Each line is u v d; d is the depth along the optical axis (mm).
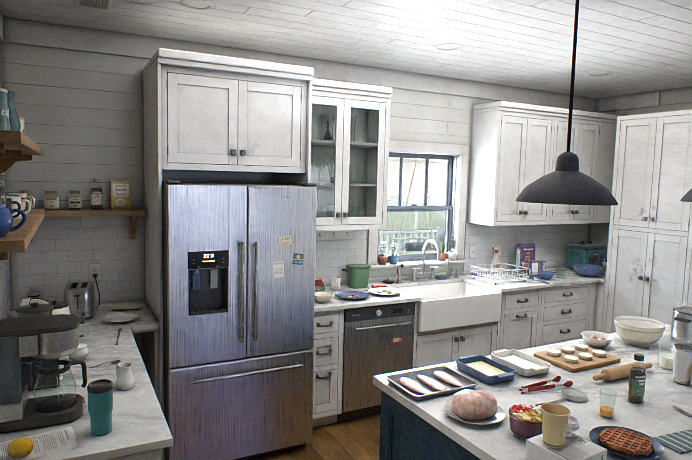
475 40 3453
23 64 3255
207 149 3208
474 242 5081
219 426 3188
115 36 3460
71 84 3388
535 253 5481
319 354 3689
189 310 3124
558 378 2383
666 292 4469
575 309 4938
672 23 2967
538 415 1836
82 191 3478
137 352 2636
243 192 3116
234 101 3248
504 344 4552
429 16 2970
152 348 3305
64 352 1863
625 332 2920
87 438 1771
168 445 1787
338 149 3931
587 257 5390
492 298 4377
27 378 2115
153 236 3285
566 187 1945
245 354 3220
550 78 4644
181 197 2954
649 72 4279
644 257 4627
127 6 2916
